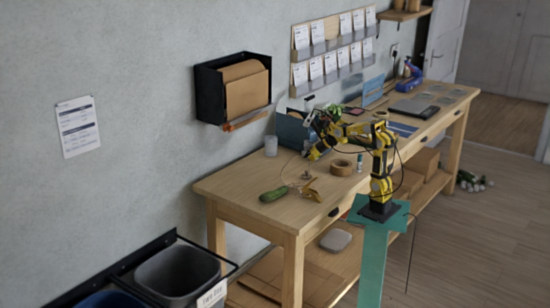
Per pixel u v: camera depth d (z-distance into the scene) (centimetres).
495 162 476.7
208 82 222.5
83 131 188.3
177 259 238.1
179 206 242.4
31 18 163.2
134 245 225.4
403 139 295.0
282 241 223.0
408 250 348.4
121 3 187.5
